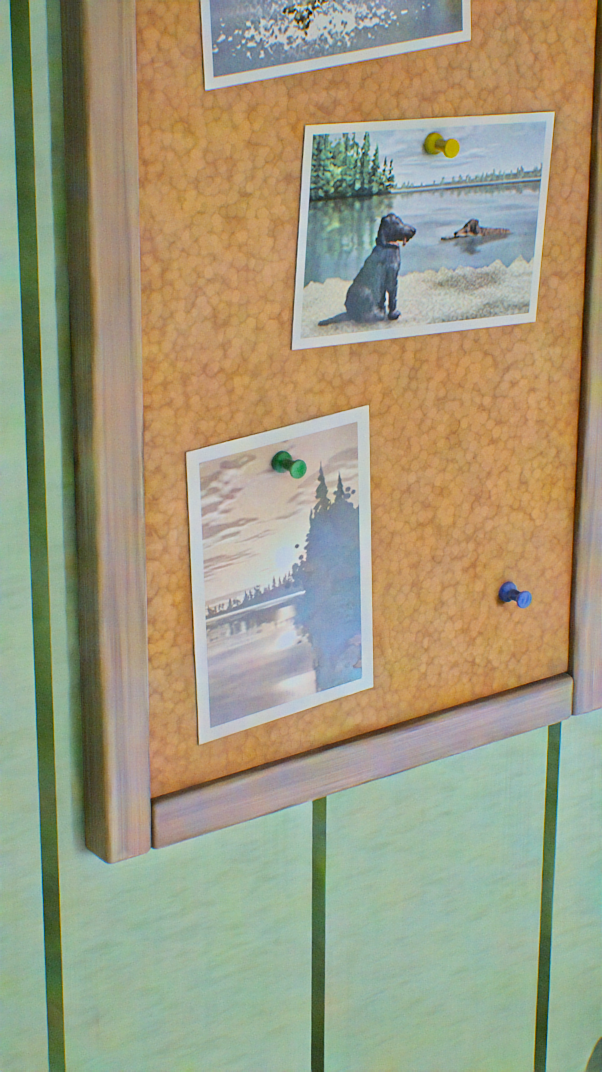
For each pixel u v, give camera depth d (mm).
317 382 1019
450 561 1091
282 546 1032
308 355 1012
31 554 994
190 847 1071
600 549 1134
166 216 953
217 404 993
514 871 1194
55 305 953
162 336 968
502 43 1024
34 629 1005
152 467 983
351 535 1052
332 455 1034
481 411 1076
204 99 948
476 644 1114
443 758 1116
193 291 970
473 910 1185
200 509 1002
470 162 1031
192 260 966
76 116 920
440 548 1085
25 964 1038
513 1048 1231
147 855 1059
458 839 1165
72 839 1033
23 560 979
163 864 1065
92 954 1057
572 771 1197
